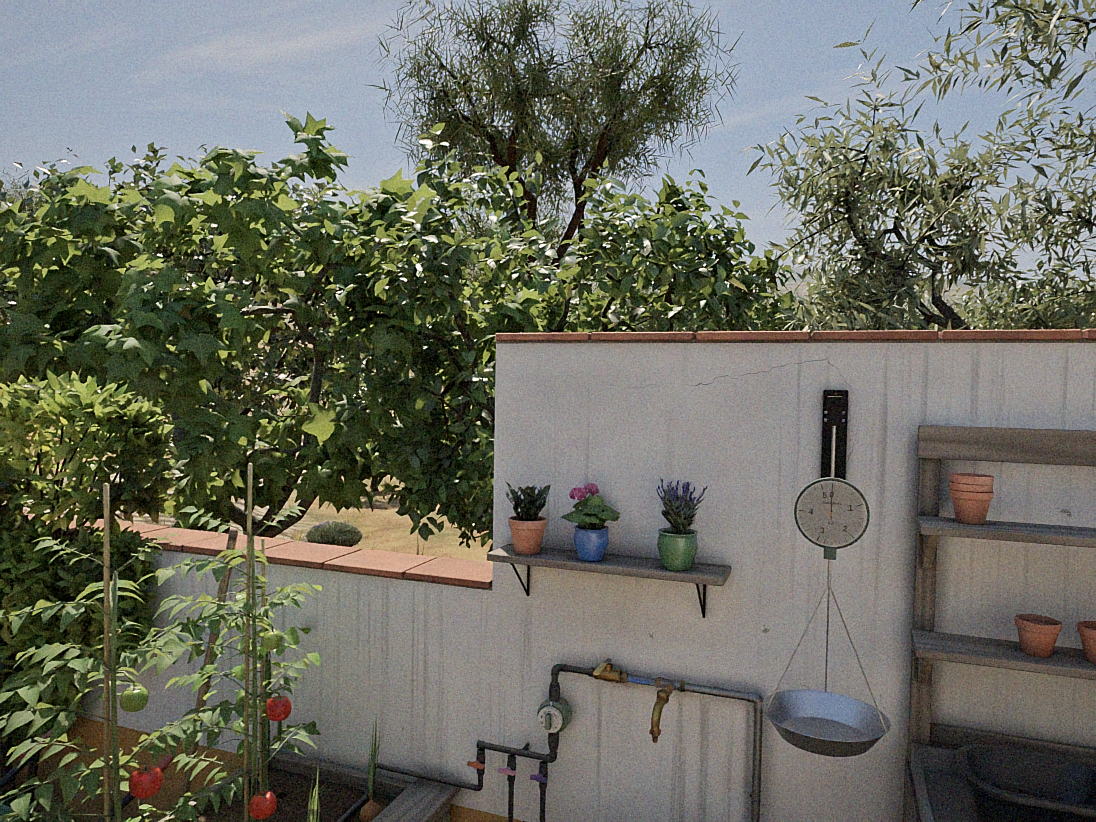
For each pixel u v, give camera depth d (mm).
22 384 3010
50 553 2879
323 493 5525
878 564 1969
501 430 2329
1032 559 1848
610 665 2190
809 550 2027
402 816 2213
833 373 1993
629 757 2219
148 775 1722
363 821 2259
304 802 2403
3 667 2916
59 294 5010
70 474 2752
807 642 2036
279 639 2083
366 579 2516
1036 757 1735
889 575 1961
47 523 3120
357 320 4750
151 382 4098
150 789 1716
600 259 3563
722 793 2128
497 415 2332
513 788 2283
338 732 2574
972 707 1904
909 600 1946
